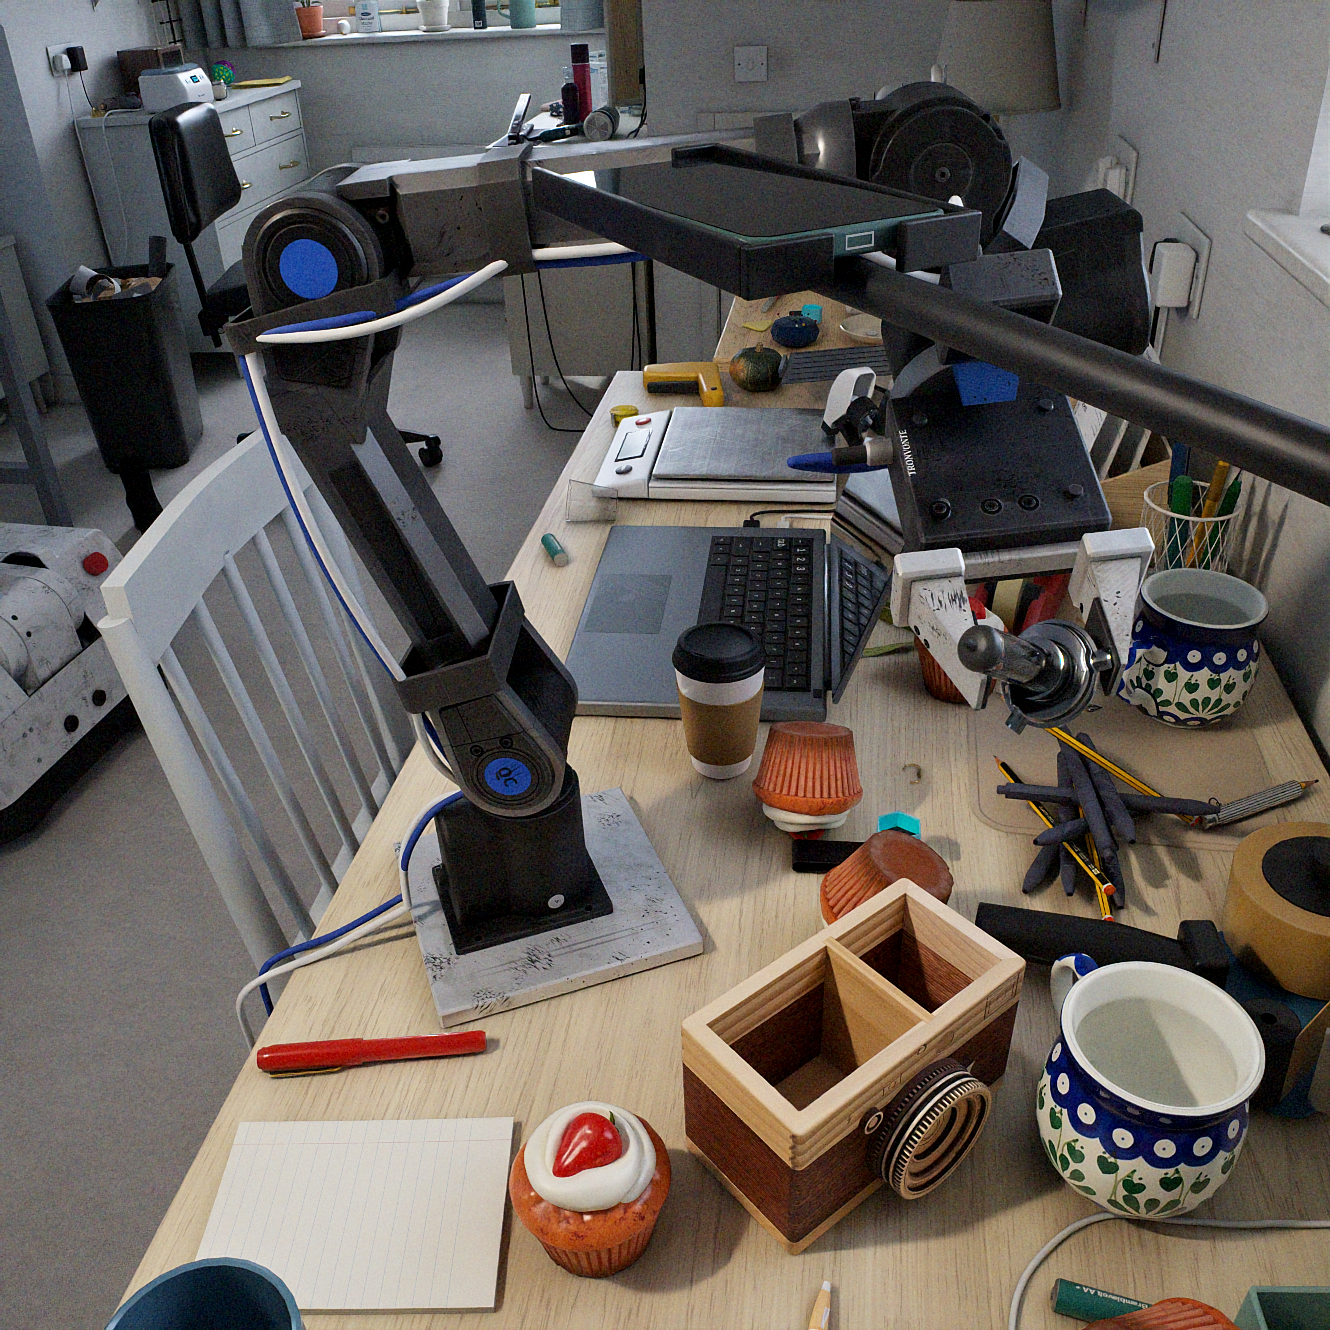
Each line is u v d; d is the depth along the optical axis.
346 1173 0.603
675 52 3.068
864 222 0.344
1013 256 0.450
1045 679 0.448
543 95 4.239
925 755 0.890
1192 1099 0.597
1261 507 1.071
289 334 0.526
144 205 3.707
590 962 0.710
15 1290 1.315
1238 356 1.151
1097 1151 0.535
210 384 3.978
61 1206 1.407
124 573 0.888
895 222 0.347
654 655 0.994
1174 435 0.255
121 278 3.383
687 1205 0.587
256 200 3.963
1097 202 0.526
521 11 4.077
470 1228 0.574
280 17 4.113
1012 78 1.995
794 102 3.092
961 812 0.834
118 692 2.141
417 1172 0.602
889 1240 0.567
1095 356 0.272
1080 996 0.566
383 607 2.631
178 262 3.795
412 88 4.288
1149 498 1.086
